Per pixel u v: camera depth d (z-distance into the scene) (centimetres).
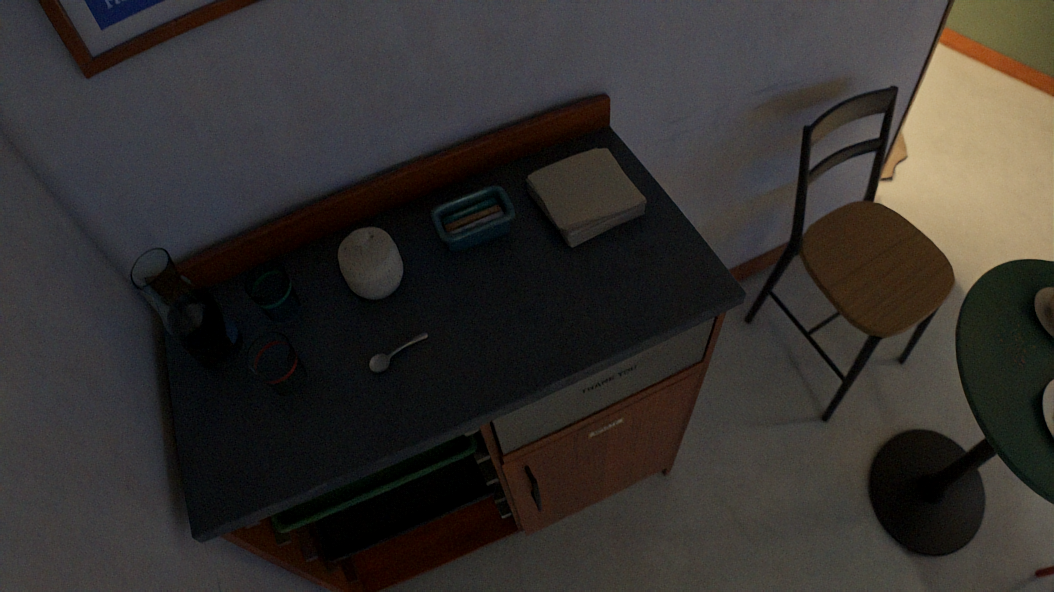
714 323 106.7
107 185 87.8
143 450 85.2
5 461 52.8
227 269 107.9
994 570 144.3
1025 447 93.7
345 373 96.4
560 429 113.0
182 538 85.3
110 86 76.7
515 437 106.9
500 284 103.0
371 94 98.5
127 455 79.8
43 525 54.9
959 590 143.4
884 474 163.5
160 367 103.7
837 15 127.9
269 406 94.3
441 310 101.3
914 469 162.0
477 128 113.6
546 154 119.1
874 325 143.0
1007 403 98.9
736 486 170.0
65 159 80.9
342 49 90.0
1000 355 104.4
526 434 107.9
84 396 74.3
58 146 78.8
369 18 88.0
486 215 106.9
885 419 174.9
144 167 88.9
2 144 71.4
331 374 96.5
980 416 98.5
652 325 96.0
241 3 75.4
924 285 147.7
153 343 104.6
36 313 69.1
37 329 68.2
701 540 162.7
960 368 104.9
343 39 88.8
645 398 118.5
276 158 99.6
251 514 84.6
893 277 150.1
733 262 197.3
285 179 103.6
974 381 102.4
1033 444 93.7
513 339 97.0
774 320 198.6
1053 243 203.3
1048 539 145.5
